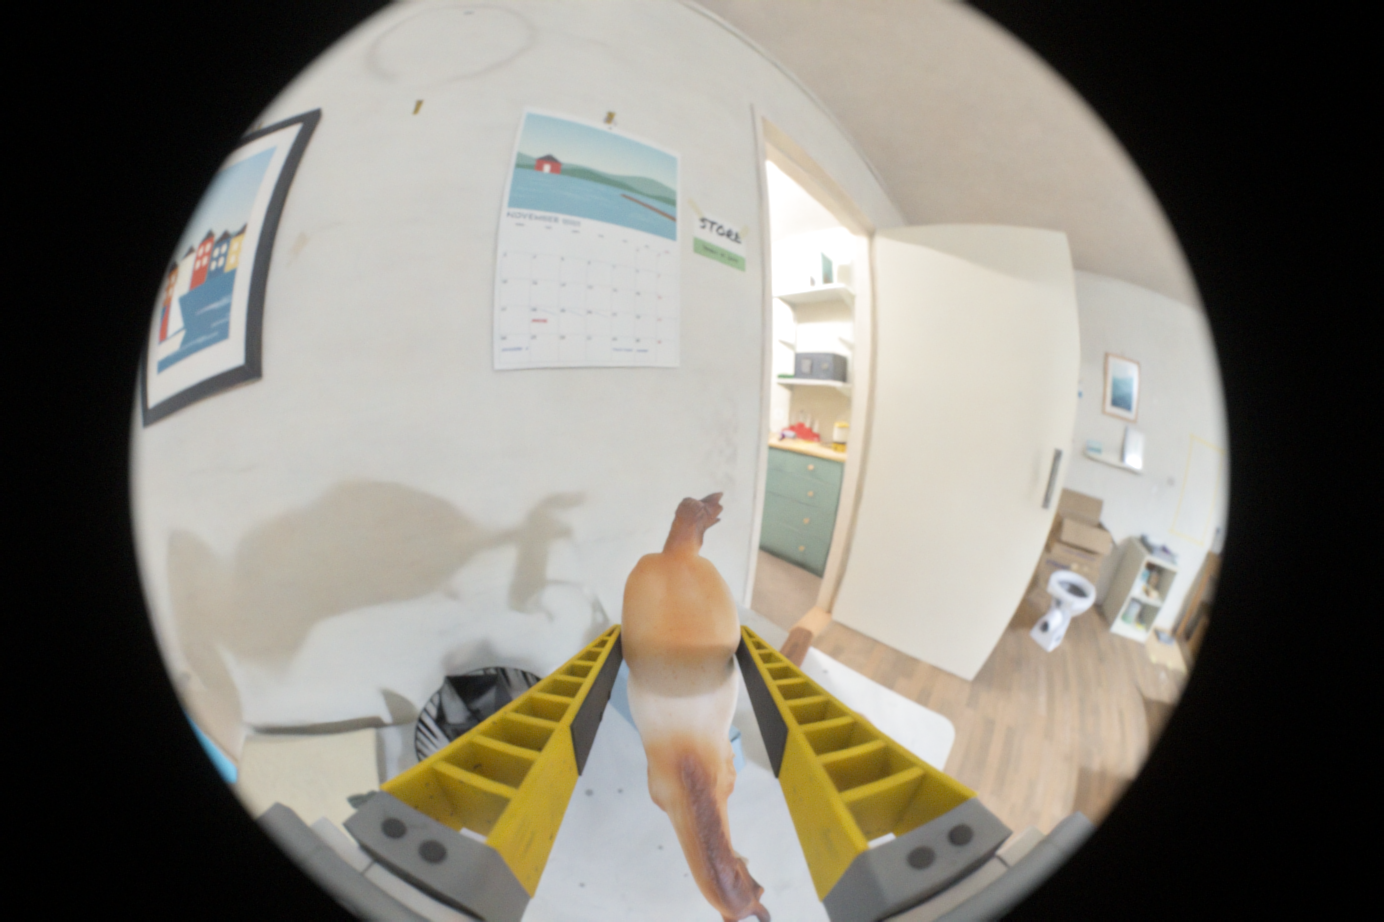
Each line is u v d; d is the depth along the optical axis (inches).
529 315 13.76
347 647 9.84
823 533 73.16
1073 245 21.37
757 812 9.85
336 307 7.56
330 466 9.06
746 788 11.40
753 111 17.78
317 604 8.68
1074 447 43.38
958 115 13.44
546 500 17.09
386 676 11.50
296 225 4.09
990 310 28.37
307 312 6.50
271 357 5.63
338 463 9.34
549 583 18.22
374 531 11.03
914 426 42.86
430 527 13.06
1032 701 23.56
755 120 18.18
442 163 8.05
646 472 21.13
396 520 11.79
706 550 27.01
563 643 19.72
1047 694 22.53
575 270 14.50
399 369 10.61
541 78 8.18
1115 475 30.94
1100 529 34.27
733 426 25.55
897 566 48.14
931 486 41.96
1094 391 34.68
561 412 16.53
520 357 14.08
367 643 10.78
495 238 11.59
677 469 22.79
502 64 6.16
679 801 2.96
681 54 11.70
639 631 4.28
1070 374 20.24
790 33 10.88
